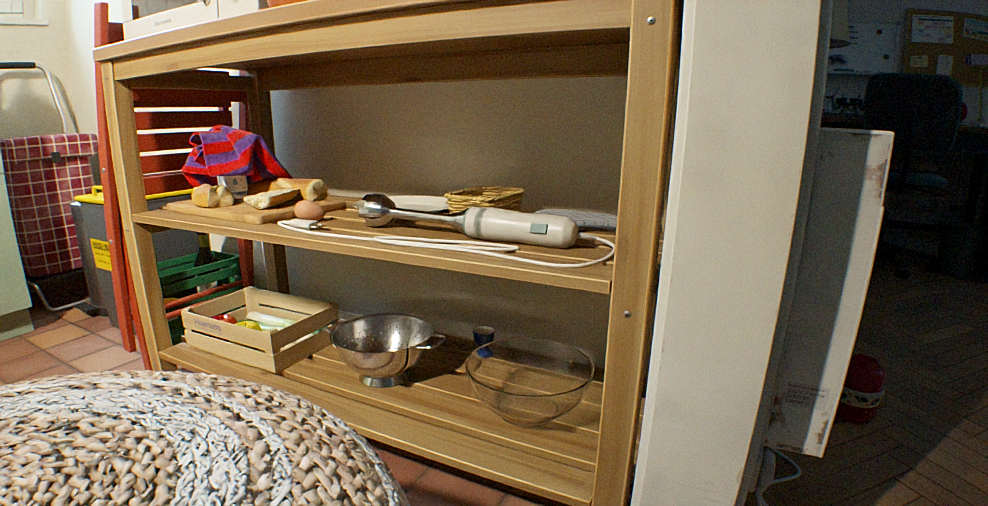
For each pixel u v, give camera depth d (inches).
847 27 72.43
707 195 19.17
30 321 58.41
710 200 19.16
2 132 66.79
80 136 66.22
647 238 22.64
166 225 39.52
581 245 31.56
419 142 47.78
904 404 44.20
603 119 39.66
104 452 15.25
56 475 13.77
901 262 82.78
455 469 37.02
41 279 64.75
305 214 37.16
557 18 22.14
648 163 21.80
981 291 76.57
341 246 31.25
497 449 32.59
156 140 46.47
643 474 23.49
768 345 19.50
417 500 33.75
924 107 75.65
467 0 23.46
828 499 32.73
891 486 33.38
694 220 19.61
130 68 37.25
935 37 88.26
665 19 19.99
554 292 45.43
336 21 27.41
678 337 21.07
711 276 19.85
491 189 42.22
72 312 65.79
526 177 43.82
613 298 24.08
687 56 18.83
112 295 58.97
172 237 60.36
